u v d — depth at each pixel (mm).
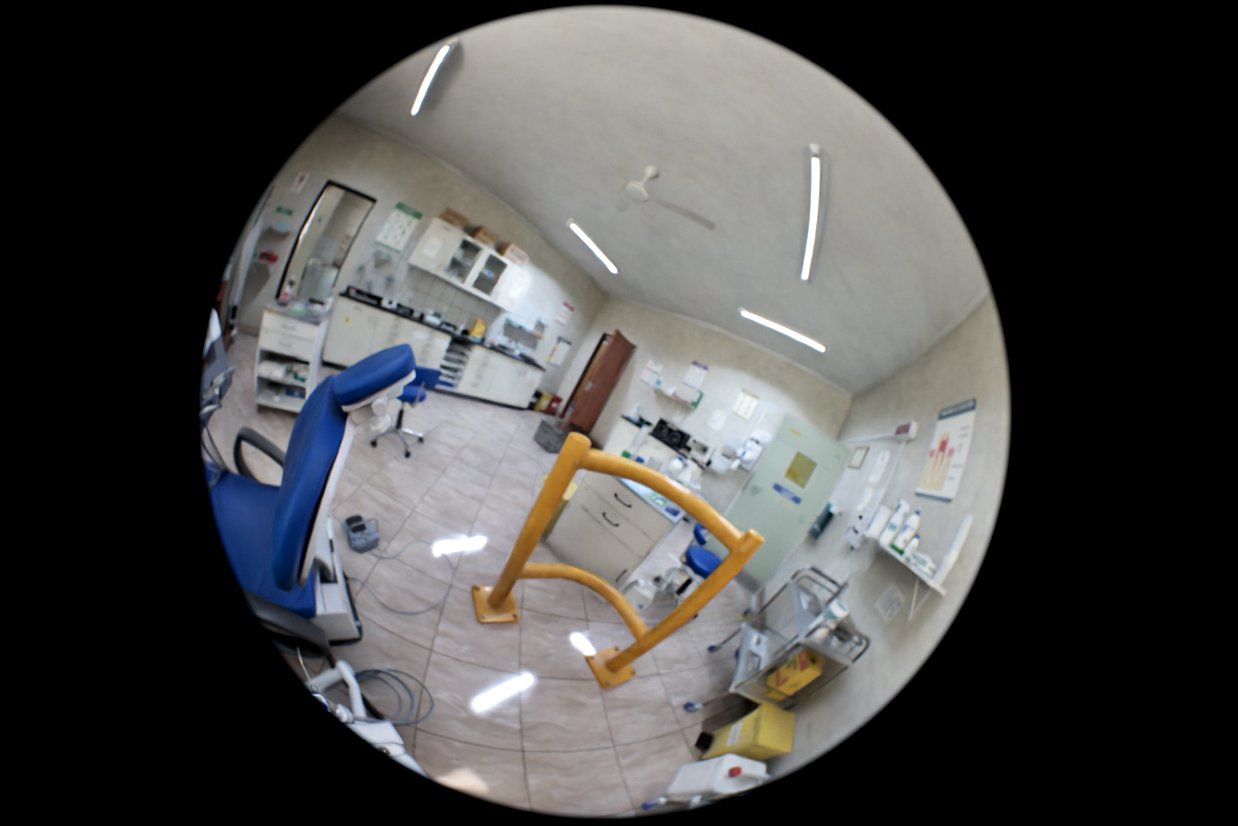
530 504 2017
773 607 1514
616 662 800
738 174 932
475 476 1932
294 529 136
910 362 1001
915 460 700
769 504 1918
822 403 2718
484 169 1751
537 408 4827
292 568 110
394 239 1804
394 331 2104
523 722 394
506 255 2880
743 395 3414
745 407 3374
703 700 675
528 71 424
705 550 1592
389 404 1985
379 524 915
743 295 2368
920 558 290
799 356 2729
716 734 388
